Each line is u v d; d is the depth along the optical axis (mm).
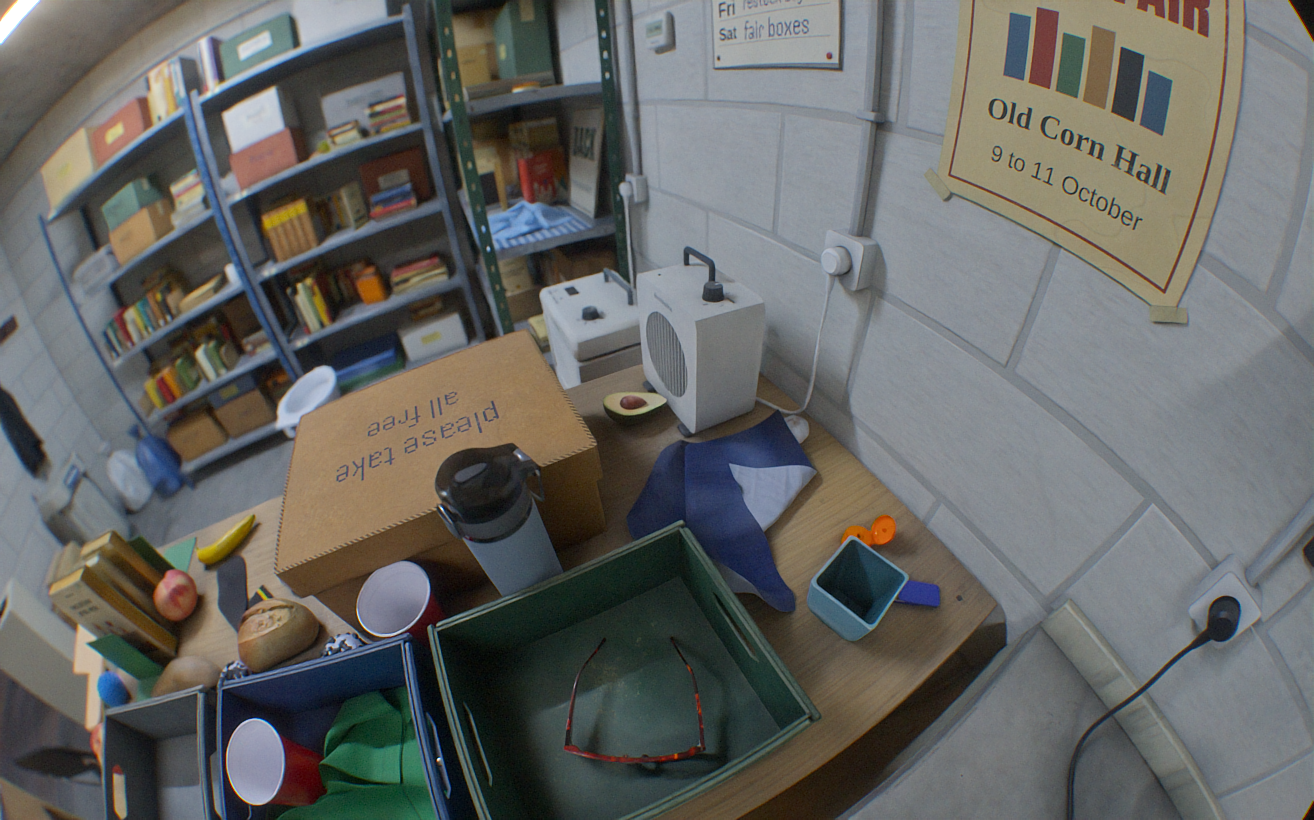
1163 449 228
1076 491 339
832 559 449
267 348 1809
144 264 1302
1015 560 438
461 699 345
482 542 360
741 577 460
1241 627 111
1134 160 175
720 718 396
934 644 431
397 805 301
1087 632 307
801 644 461
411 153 1780
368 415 552
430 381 602
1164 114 125
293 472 472
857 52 392
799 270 680
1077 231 261
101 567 295
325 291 1846
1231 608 124
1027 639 374
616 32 864
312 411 571
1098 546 316
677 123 820
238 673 372
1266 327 98
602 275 1166
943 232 414
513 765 360
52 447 966
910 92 362
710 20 581
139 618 334
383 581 436
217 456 1826
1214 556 168
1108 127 184
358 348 2280
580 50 1088
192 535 580
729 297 615
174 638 398
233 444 1870
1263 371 109
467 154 920
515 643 456
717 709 404
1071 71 187
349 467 475
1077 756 243
